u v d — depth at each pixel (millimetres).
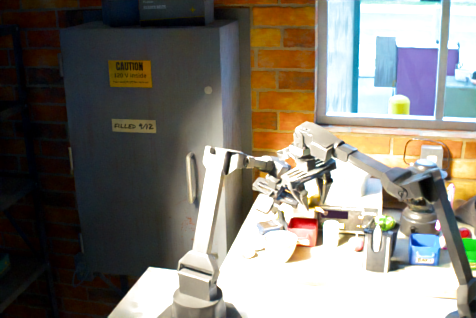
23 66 2319
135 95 1993
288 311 1520
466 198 2105
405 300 1547
